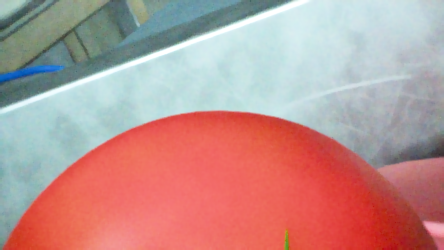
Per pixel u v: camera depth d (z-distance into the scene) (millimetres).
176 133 118
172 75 506
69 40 1354
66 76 551
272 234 109
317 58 471
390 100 467
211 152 114
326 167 116
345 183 116
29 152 566
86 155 123
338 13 457
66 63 1359
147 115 523
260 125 120
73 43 1360
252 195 110
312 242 110
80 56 1365
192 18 557
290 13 466
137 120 527
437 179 358
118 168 115
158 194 111
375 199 117
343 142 486
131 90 520
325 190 113
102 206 111
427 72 453
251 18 475
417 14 443
